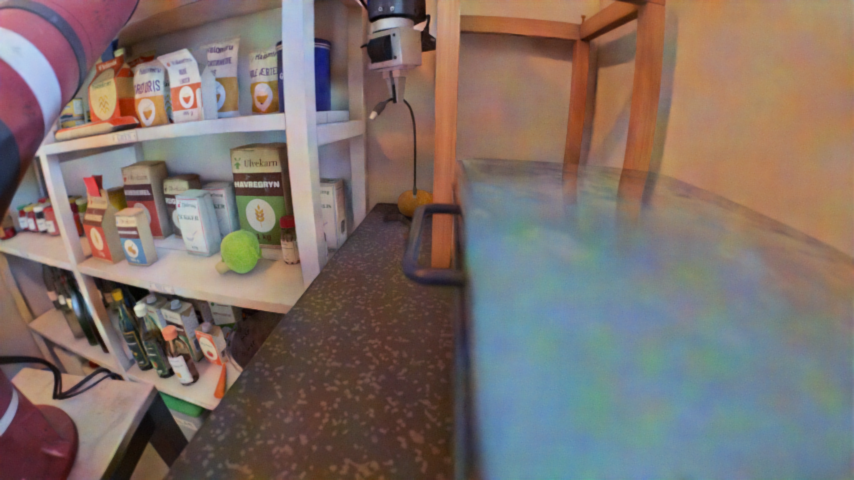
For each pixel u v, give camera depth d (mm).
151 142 810
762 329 68
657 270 106
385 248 535
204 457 180
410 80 682
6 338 754
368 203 787
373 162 759
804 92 164
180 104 593
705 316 77
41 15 139
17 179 132
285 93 413
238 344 765
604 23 444
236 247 594
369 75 687
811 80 155
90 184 596
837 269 96
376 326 342
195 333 841
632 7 351
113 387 336
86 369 940
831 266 100
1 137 110
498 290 96
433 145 728
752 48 214
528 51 628
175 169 832
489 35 626
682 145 352
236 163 690
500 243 130
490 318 85
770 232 147
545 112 670
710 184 301
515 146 706
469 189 215
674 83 358
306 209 472
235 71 659
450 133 401
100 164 865
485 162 326
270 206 712
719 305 82
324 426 221
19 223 838
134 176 724
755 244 129
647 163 379
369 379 270
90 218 612
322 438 210
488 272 107
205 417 807
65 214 581
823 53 138
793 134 182
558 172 289
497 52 637
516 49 630
